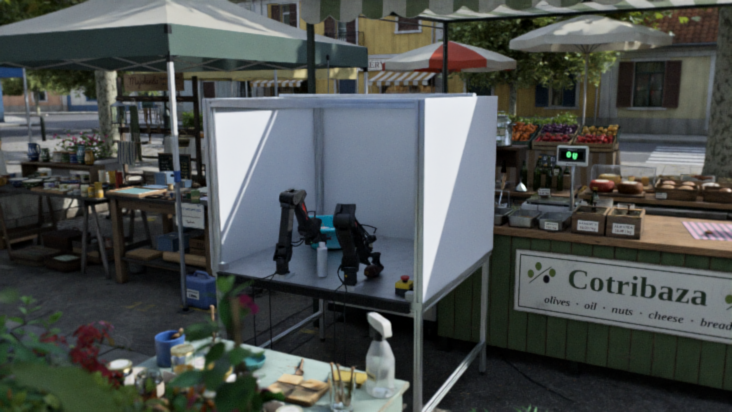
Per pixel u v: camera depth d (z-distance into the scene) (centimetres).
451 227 289.7
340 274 308.1
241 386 82.5
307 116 386.1
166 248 563.0
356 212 394.2
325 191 402.4
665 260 330.8
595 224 346.0
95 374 119.7
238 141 329.2
